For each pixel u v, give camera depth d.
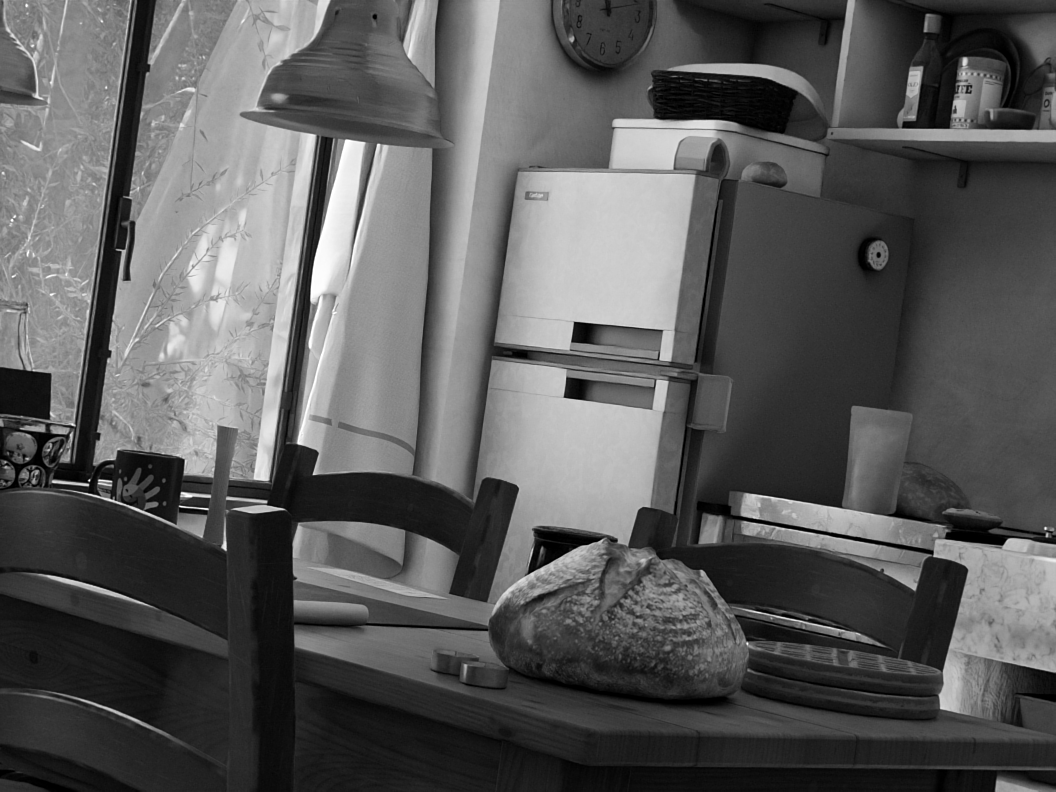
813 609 2.751
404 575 4.992
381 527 4.936
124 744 1.983
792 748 1.978
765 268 4.630
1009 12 4.833
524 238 4.905
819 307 4.728
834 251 4.739
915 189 4.994
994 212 4.834
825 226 4.718
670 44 5.230
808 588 2.764
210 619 1.912
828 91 5.197
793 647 2.307
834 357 4.765
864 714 2.179
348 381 4.971
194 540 1.915
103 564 1.983
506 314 4.928
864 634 2.691
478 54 4.980
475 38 4.992
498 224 4.990
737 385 4.613
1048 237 4.729
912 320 4.964
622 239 4.656
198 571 1.914
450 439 4.964
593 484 4.649
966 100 4.637
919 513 4.476
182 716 2.274
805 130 5.011
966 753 2.120
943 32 4.968
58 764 3.070
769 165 4.669
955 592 2.630
